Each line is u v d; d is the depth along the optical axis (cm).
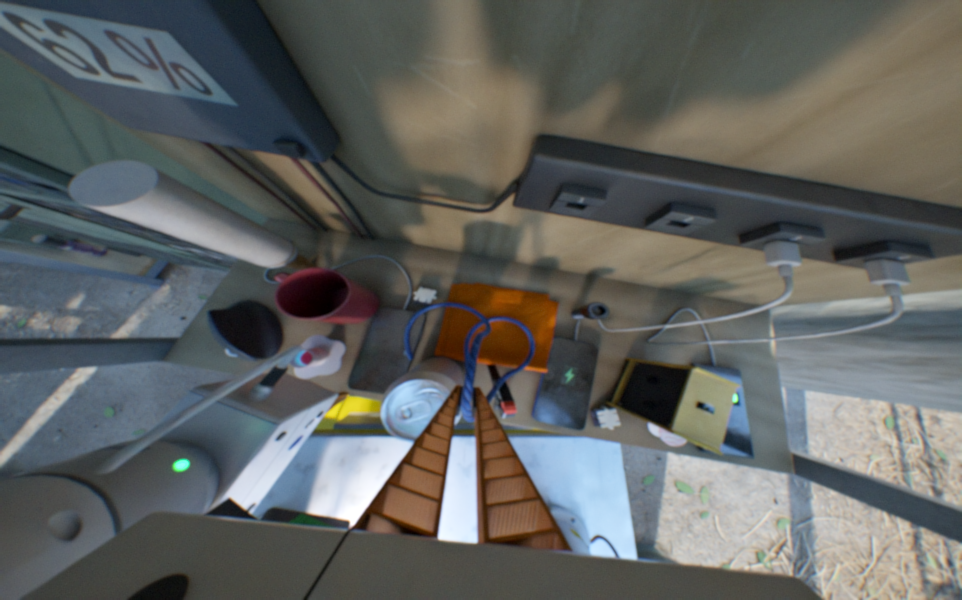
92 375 92.0
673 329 36.1
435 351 31.2
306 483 41.6
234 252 23.8
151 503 8.7
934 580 85.8
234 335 27.4
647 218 17.6
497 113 14.0
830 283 27.0
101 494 8.1
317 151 16.4
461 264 37.7
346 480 42.1
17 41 12.0
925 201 14.7
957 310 35.0
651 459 93.6
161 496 9.0
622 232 24.2
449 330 33.6
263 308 32.9
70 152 26.0
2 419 85.5
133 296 102.9
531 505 7.0
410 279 36.3
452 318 34.2
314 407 15.8
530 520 7.0
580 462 45.1
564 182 15.7
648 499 89.0
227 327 27.0
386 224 32.6
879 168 13.2
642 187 14.9
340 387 30.6
